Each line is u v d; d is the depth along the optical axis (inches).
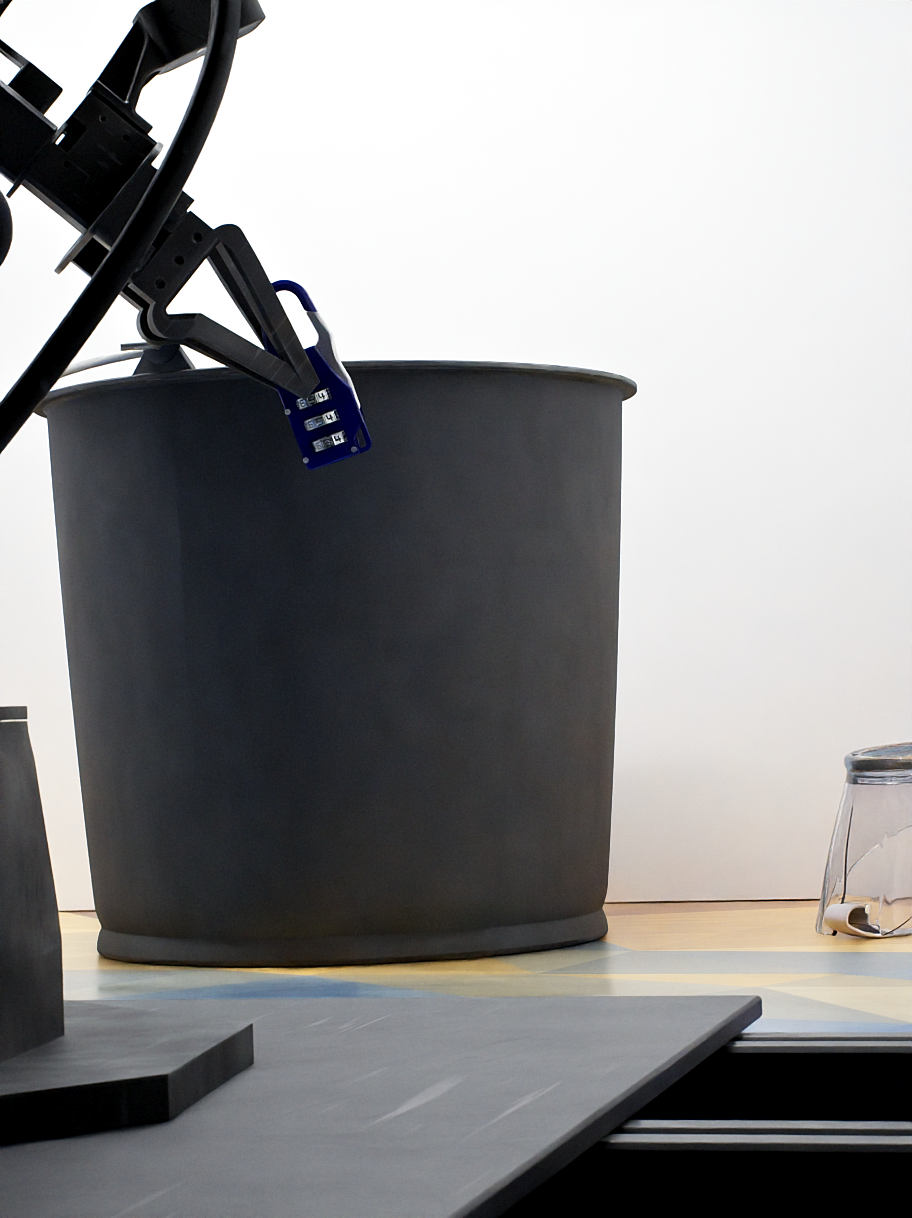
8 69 66.50
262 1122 21.52
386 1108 22.03
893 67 61.22
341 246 64.32
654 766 62.22
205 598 49.80
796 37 61.77
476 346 63.46
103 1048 23.62
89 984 47.93
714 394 62.06
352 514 49.31
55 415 52.74
